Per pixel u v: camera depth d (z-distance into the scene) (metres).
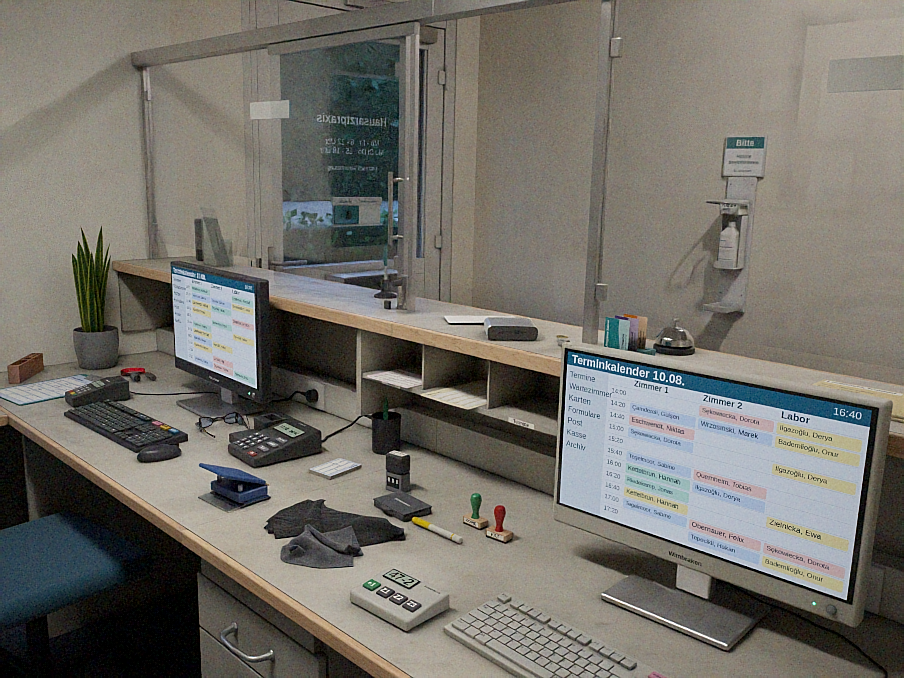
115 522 2.667
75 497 2.561
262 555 1.556
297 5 3.443
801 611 1.402
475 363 2.069
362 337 2.087
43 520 2.307
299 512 1.748
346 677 1.431
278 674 1.485
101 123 2.955
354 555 1.561
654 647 1.285
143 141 3.071
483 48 4.174
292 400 2.592
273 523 1.678
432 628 1.322
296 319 2.617
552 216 4.000
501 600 1.369
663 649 1.280
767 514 1.271
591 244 1.699
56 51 2.812
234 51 2.559
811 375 1.538
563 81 3.854
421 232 4.160
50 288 2.925
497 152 4.197
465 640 1.274
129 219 3.082
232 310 2.322
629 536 1.449
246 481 1.771
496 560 1.559
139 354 3.162
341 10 3.599
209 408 2.440
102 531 2.247
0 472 2.887
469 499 1.845
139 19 2.989
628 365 1.401
